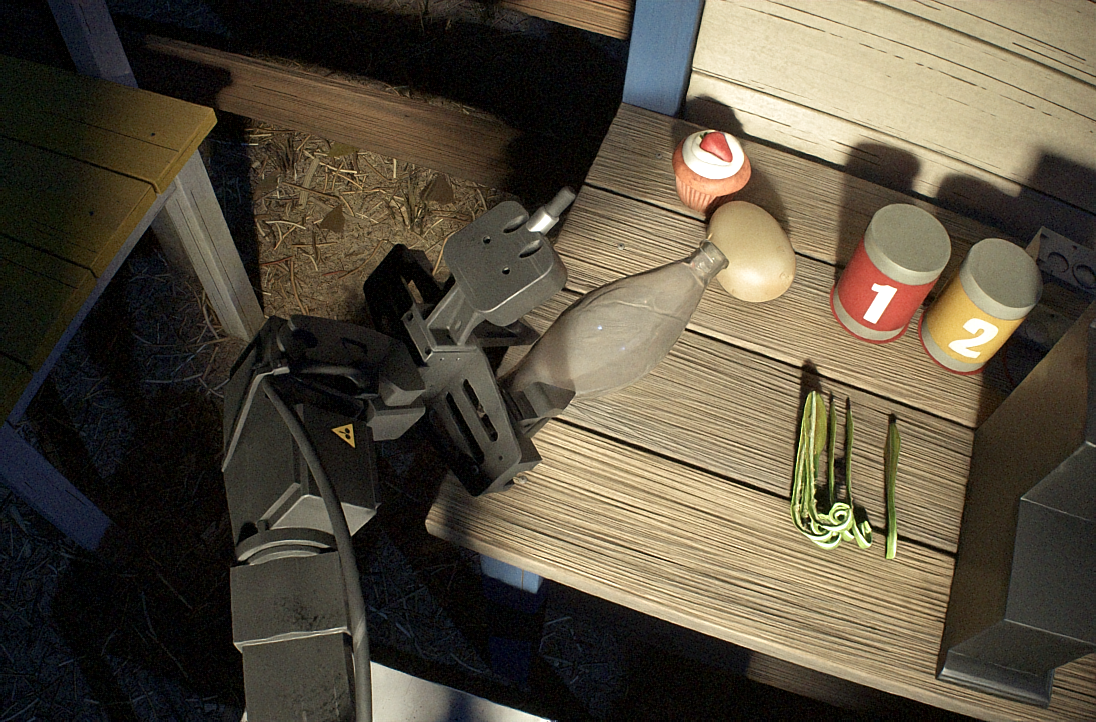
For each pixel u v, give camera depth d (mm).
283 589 337
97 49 1231
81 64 1259
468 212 1865
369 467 362
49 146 1200
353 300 1747
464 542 711
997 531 630
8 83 1269
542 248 428
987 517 661
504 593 929
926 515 721
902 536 717
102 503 1509
